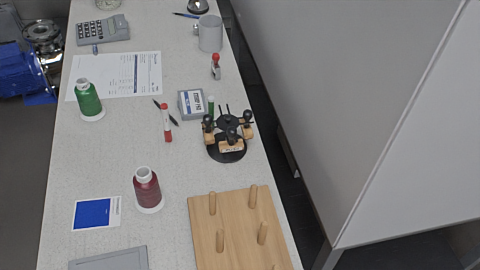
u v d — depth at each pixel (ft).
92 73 3.927
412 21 1.845
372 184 2.518
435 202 3.020
